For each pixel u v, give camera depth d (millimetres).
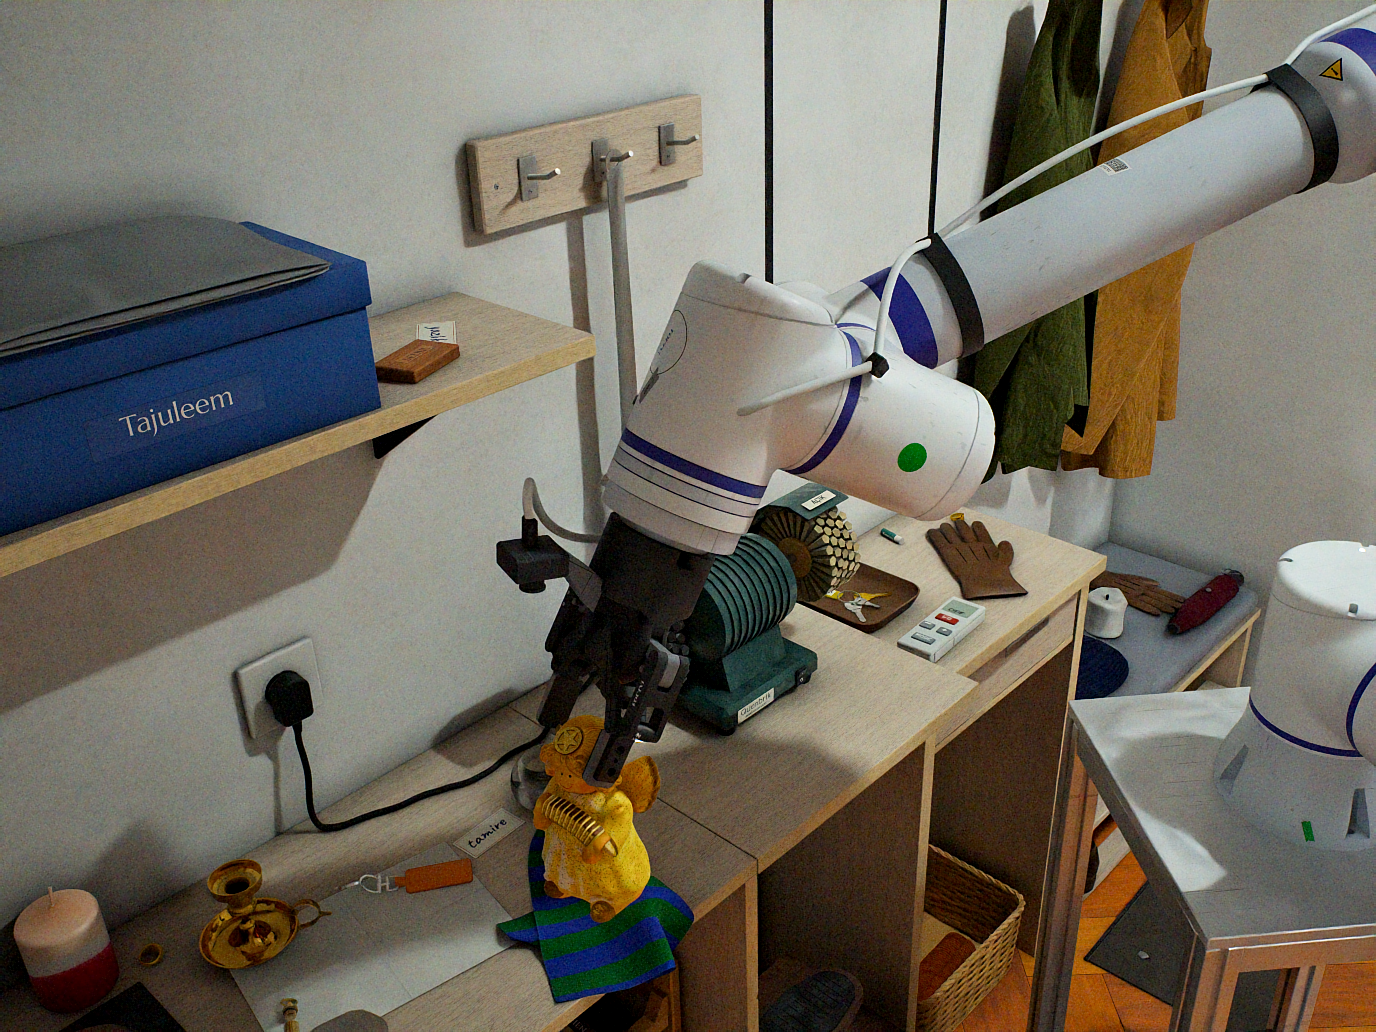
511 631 1518
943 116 1837
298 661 1296
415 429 1222
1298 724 1359
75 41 980
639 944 1180
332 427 1007
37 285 909
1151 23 2040
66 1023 1143
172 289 897
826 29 1599
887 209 1807
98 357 864
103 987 1162
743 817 1355
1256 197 989
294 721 1286
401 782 1424
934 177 1864
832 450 823
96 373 866
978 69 1865
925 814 1793
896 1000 1970
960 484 860
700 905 1246
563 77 1326
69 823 1176
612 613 856
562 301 1419
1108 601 2376
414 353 1113
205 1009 1152
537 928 1216
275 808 1343
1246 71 2218
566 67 1325
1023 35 1924
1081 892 1738
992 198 979
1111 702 1628
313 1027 1129
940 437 843
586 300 1444
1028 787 2173
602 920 877
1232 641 2464
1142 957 2293
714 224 1559
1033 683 2085
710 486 795
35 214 997
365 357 1013
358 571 1328
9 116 963
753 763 1433
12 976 1181
